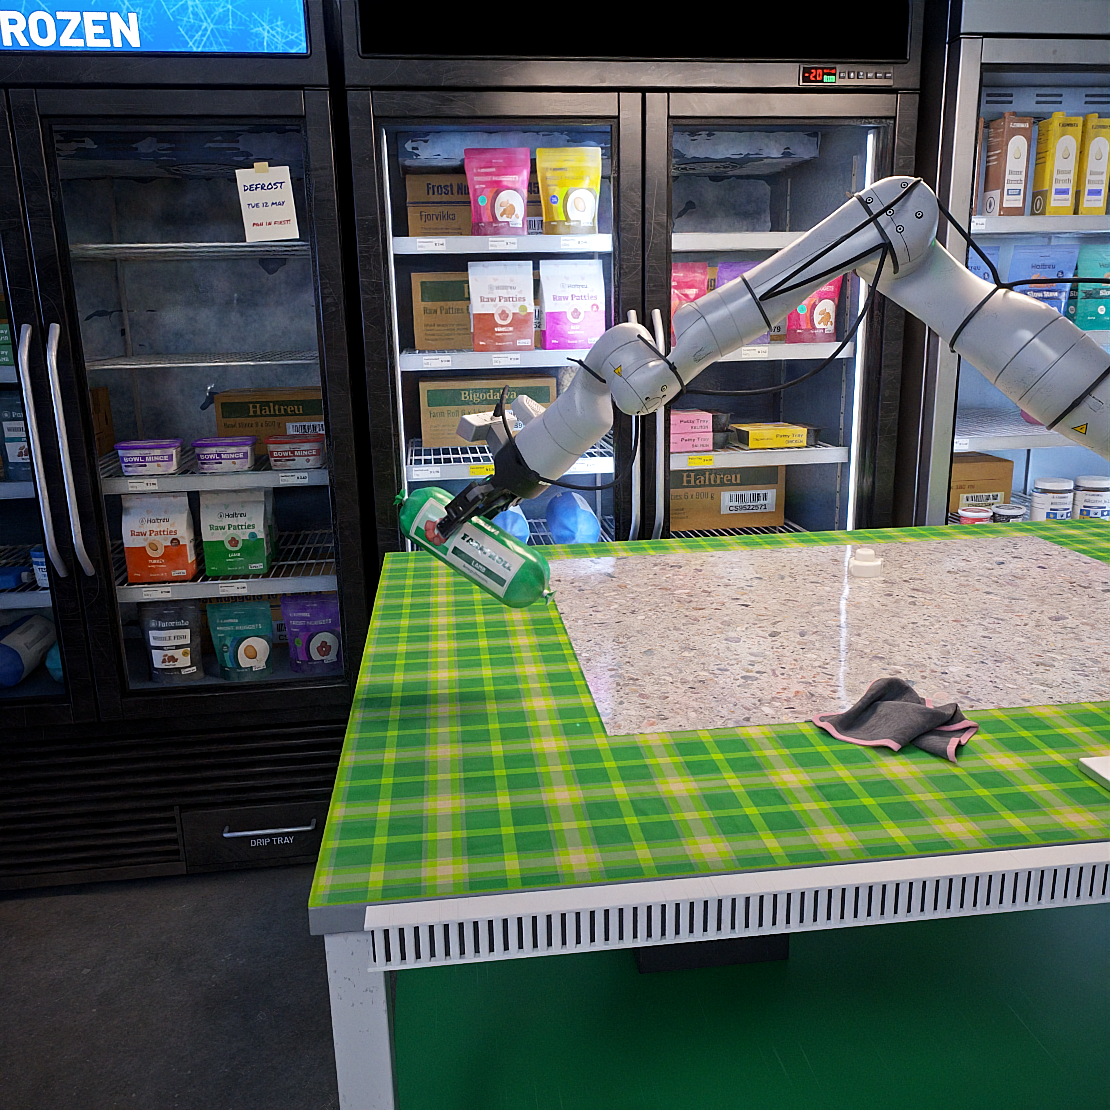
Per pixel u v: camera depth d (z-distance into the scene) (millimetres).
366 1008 877
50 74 1873
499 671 1365
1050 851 899
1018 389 984
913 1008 1555
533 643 1475
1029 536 2058
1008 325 977
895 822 949
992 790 1006
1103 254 2388
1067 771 1043
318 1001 1945
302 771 2330
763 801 995
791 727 1165
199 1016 1910
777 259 1049
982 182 2842
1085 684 1272
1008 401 3017
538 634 1515
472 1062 1464
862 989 1601
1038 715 1183
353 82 1947
